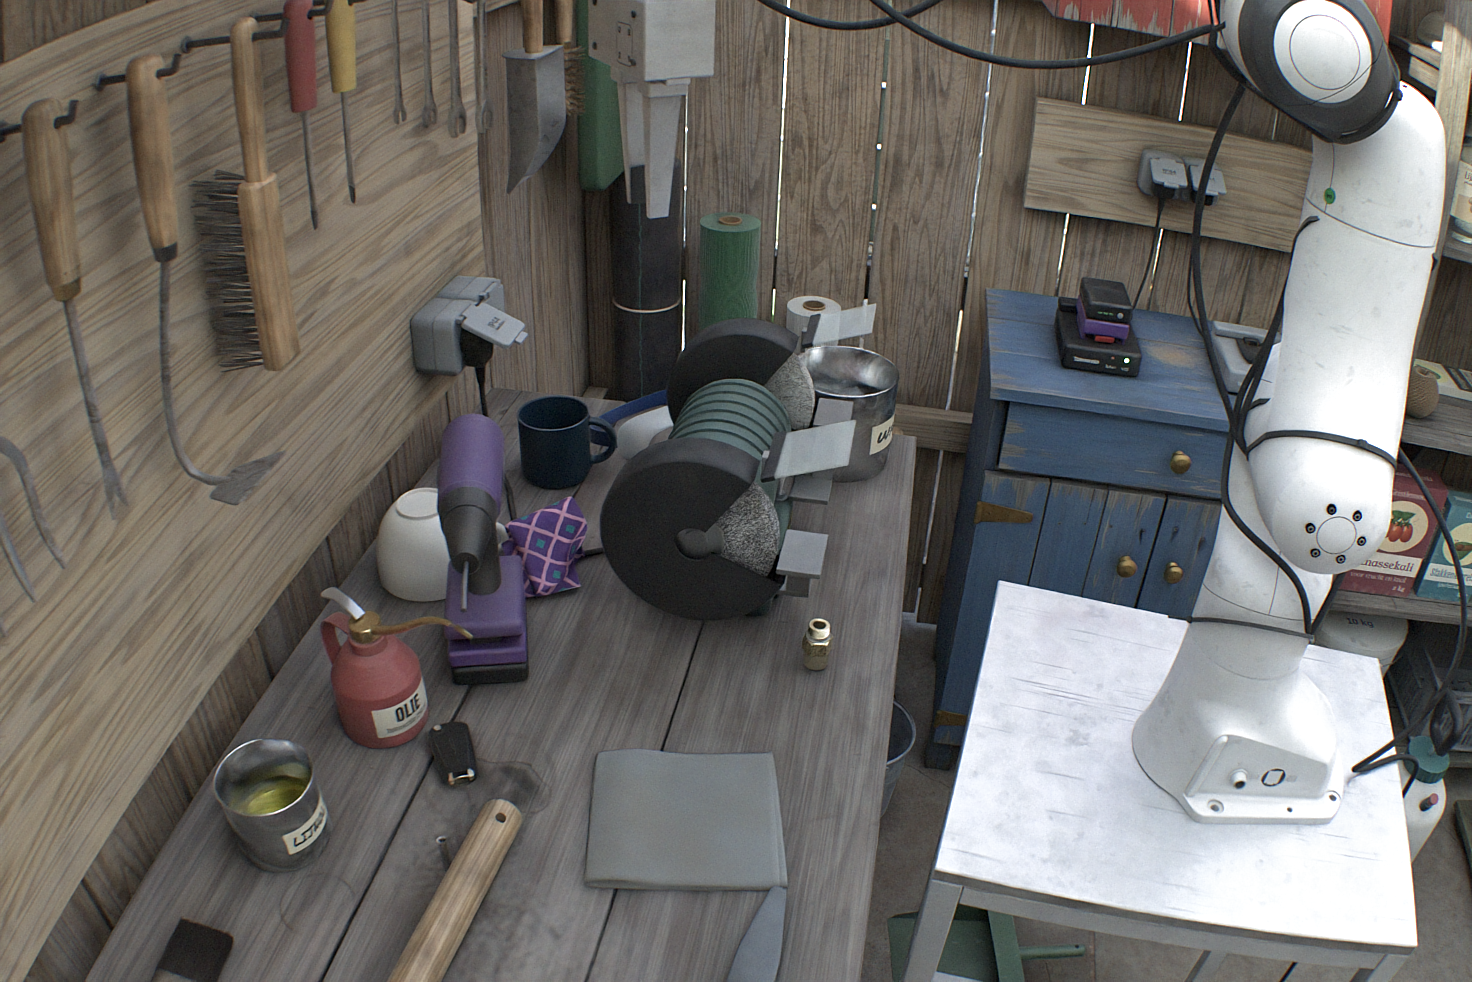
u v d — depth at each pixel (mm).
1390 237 624
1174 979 1688
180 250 762
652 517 992
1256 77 584
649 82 761
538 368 1883
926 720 2245
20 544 617
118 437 721
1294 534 693
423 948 738
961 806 909
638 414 1478
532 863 855
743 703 1024
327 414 1050
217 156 785
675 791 921
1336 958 778
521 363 1792
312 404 1017
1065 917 841
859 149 1922
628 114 823
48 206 533
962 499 2123
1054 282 1987
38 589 641
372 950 769
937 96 1840
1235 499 840
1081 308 1701
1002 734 982
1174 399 1626
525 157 1371
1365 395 671
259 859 812
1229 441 839
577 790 925
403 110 1004
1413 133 587
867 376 1405
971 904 865
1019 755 960
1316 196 663
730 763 951
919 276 2035
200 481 841
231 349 828
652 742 977
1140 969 1713
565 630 1102
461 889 788
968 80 1813
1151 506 1701
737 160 1975
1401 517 1714
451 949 753
